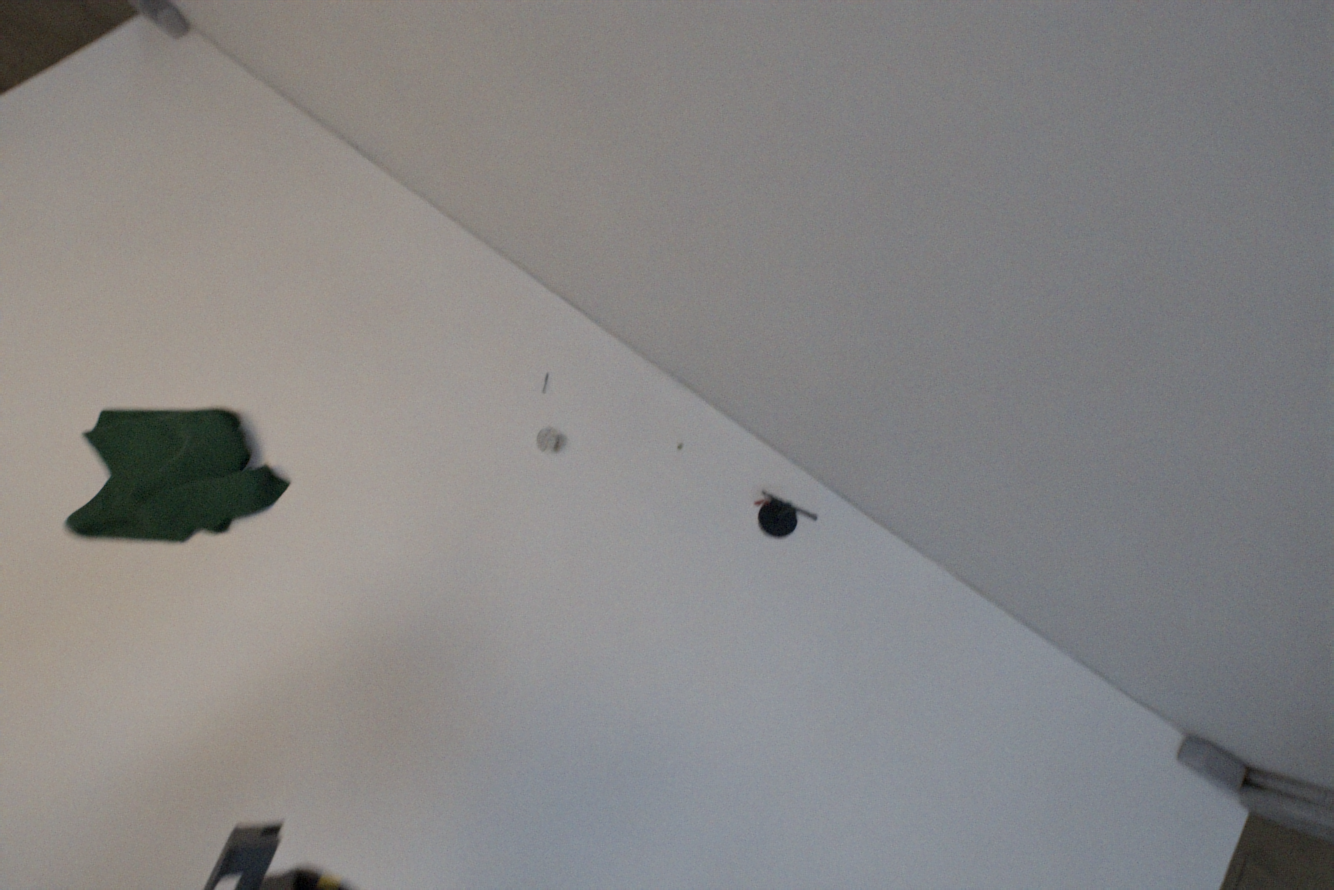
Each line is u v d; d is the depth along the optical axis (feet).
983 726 2.227
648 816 2.145
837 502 2.479
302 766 2.215
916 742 2.210
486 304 2.786
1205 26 0.711
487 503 2.491
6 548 2.466
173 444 2.544
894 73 0.934
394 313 2.772
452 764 2.202
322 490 2.517
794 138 1.145
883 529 2.443
